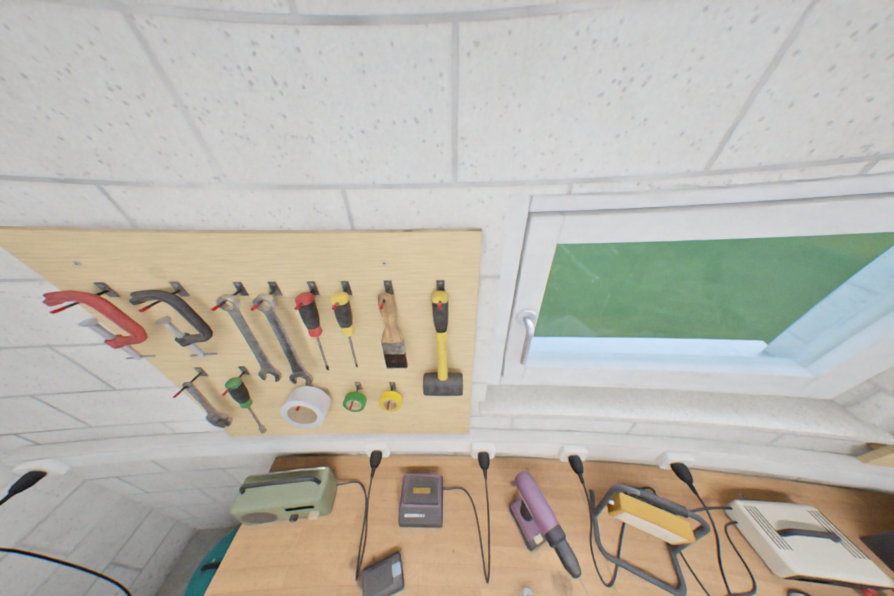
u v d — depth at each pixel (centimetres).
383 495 103.4
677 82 39.3
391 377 76.4
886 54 38.8
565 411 85.7
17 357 77.7
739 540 95.3
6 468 107.5
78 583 127.6
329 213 51.4
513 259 63.2
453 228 50.1
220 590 89.2
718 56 37.9
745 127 42.5
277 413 88.9
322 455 115.9
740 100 40.6
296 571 90.4
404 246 51.1
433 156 44.9
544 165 45.4
